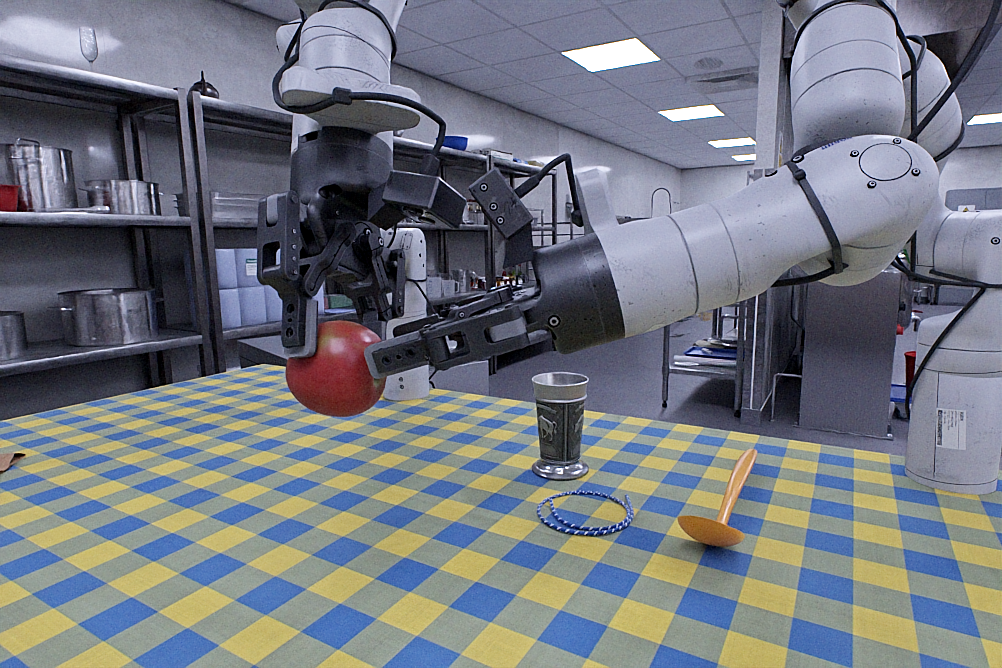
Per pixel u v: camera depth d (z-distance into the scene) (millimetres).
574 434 748
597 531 605
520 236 383
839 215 342
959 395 676
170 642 452
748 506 665
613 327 374
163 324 3022
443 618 476
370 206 414
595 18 3601
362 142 418
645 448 854
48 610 494
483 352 341
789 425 3494
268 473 782
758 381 3444
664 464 792
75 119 2683
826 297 3288
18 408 2574
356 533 617
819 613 475
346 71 425
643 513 652
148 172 2908
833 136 403
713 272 361
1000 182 9045
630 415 3739
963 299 9107
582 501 684
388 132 443
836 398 3335
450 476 763
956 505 660
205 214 2678
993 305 645
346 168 408
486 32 3814
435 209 388
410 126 415
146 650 443
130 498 711
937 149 584
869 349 3216
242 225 2842
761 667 416
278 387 1250
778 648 435
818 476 745
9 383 2540
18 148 2234
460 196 411
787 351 4690
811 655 427
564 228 7175
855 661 421
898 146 340
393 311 472
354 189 410
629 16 3577
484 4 3362
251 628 467
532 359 5541
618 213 8723
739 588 510
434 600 500
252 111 2846
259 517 656
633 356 5611
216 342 2768
